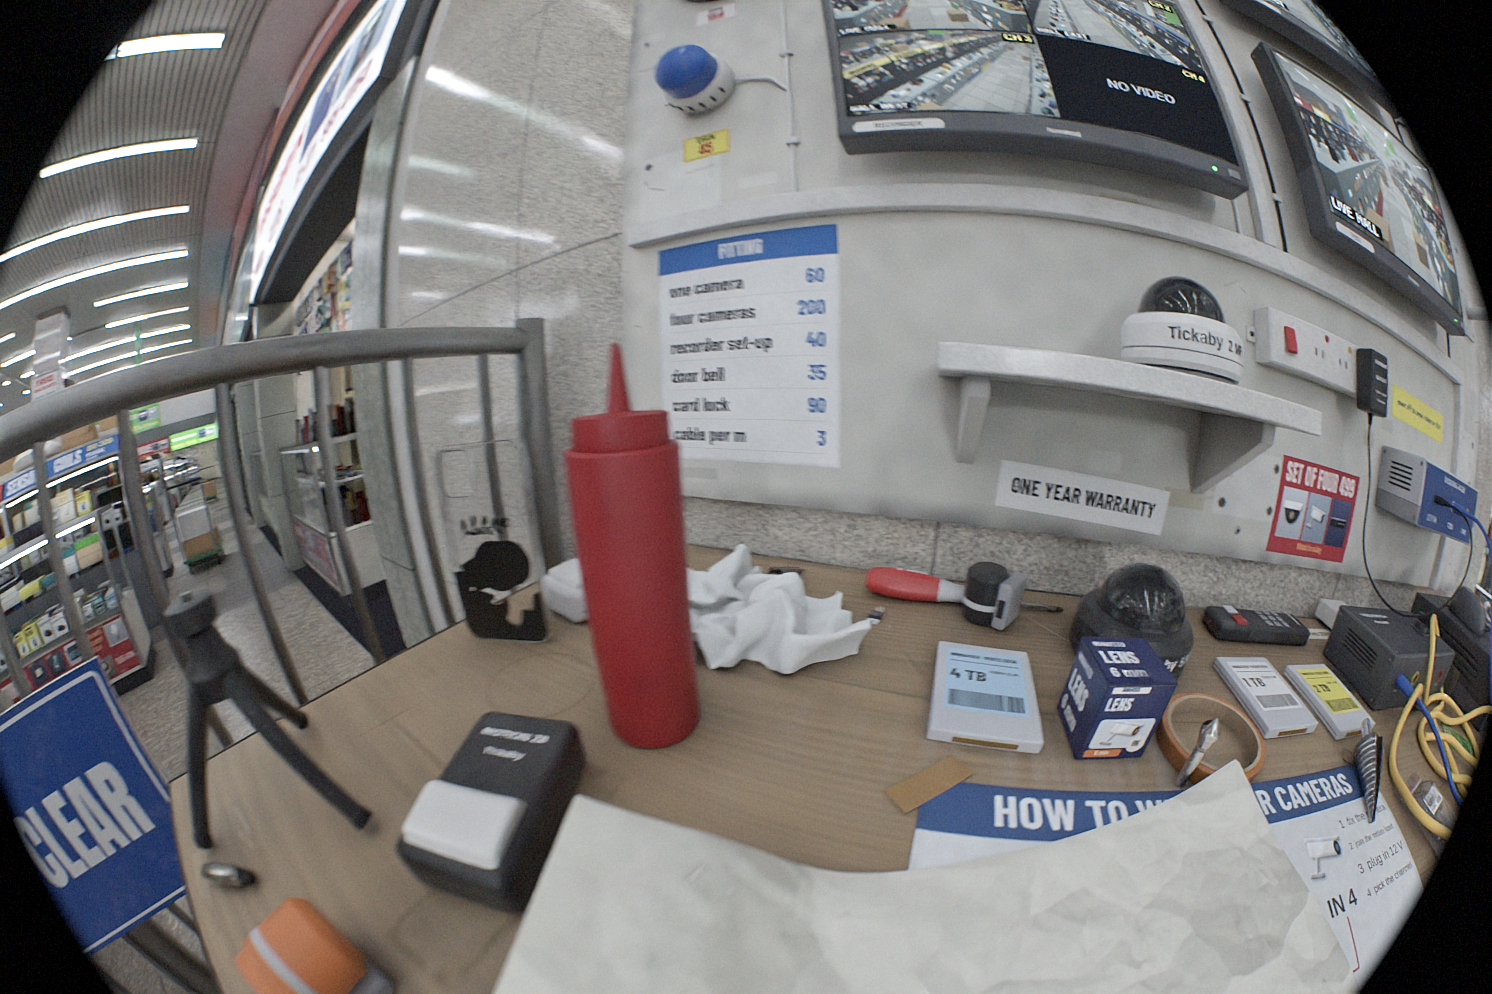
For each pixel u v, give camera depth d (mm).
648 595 201
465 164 578
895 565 469
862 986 96
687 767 216
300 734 187
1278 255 153
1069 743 196
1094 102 178
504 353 518
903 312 378
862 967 104
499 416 679
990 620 333
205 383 187
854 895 134
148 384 128
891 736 231
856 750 223
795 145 363
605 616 204
